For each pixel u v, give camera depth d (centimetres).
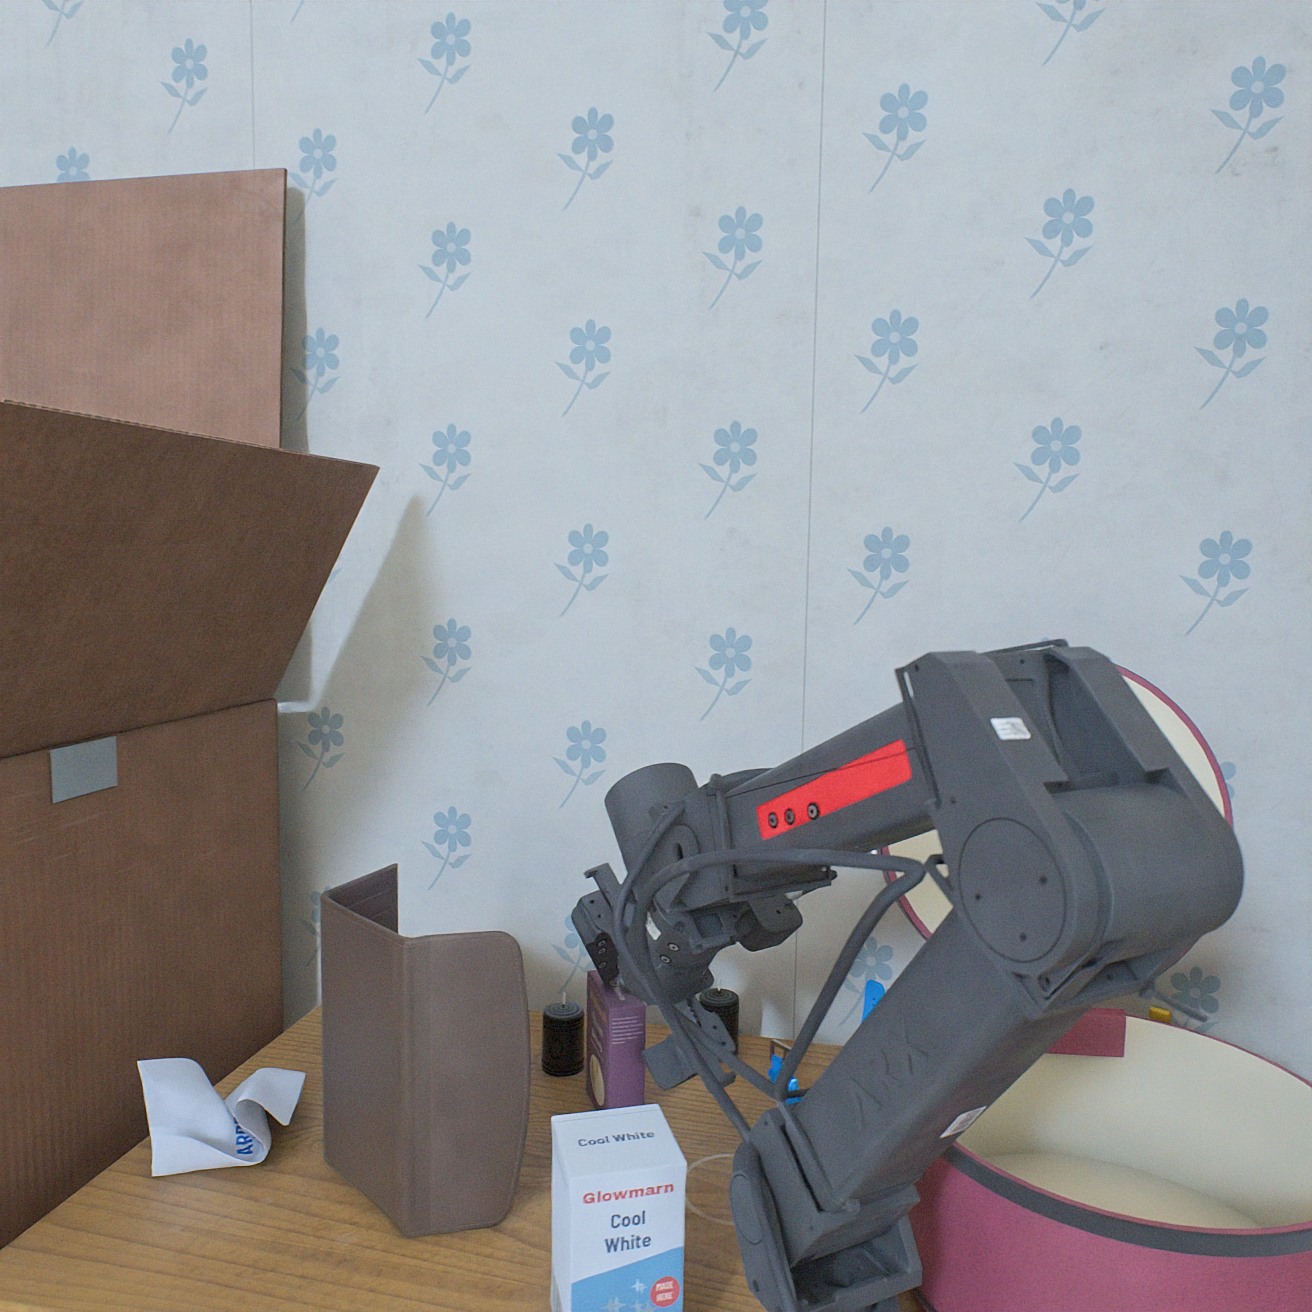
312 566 89.6
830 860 42.3
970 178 85.4
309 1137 76.1
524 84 92.6
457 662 98.9
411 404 97.6
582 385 93.9
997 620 88.1
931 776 40.9
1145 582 85.3
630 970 56.9
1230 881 36.7
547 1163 73.4
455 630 98.7
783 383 90.1
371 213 96.7
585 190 92.3
